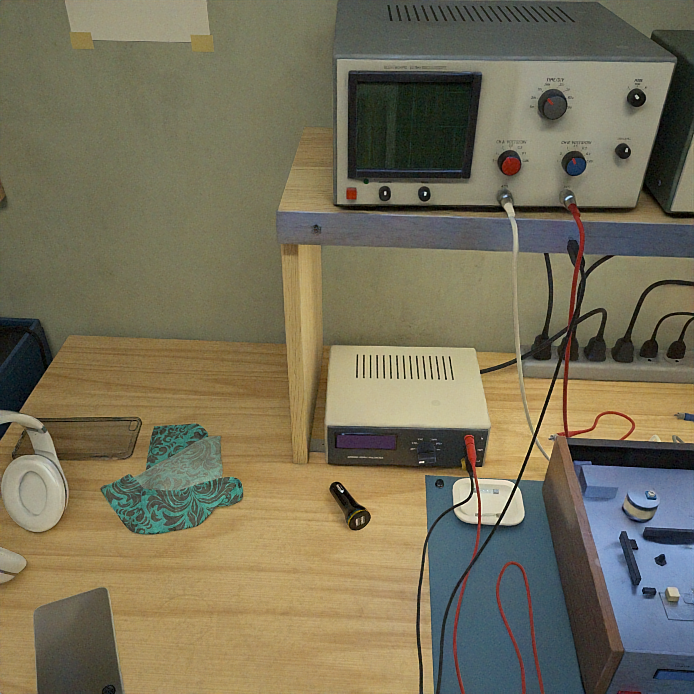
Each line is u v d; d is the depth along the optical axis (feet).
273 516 2.789
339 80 1.986
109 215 3.387
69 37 2.896
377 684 2.243
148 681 2.246
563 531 2.509
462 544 2.677
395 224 2.236
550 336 3.664
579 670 2.278
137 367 3.556
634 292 3.473
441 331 3.686
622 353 3.413
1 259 3.577
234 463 3.021
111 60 2.942
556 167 2.139
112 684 2.207
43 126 3.135
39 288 3.672
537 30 2.204
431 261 3.435
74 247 3.508
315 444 3.104
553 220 2.196
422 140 2.088
